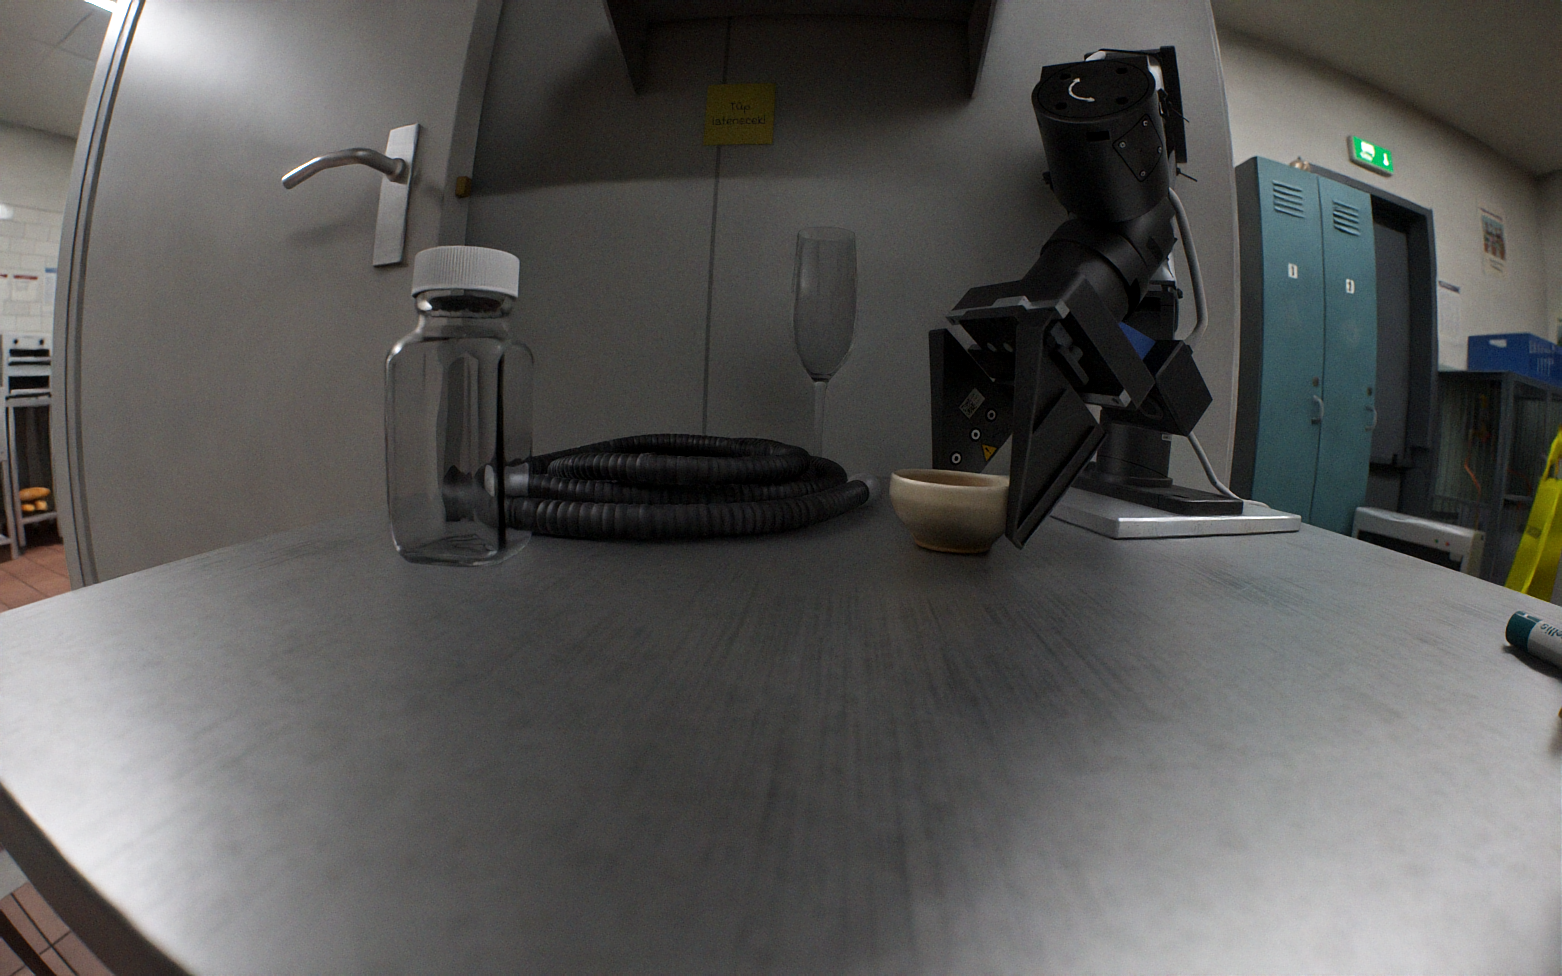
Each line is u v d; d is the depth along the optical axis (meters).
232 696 0.098
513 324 0.620
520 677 0.134
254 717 0.093
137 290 0.536
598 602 0.193
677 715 0.125
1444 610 0.174
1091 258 0.265
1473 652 0.129
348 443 0.525
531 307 0.615
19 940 0.216
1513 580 0.993
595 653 0.153
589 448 0.497
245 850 0.059
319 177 0.489
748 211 0.582
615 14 0.473
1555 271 1.597
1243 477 1.710
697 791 0.098
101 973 0.326
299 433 0.530
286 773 0.080
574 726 0.116
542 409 0.630
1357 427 1.582
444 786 0.088
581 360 0.618
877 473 0.608
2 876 0.330
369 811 0.077
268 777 0.077
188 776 0.069
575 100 0.578
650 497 0.350
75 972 0.297
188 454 0.555
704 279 0.596
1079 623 0.188
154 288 0.531
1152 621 0.188
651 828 0.087
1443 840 0.058
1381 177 1.795
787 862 0.081
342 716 0.103
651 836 0.085
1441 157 1.710
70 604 0.113
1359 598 0.201
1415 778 0.078
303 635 0.136
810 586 0.224
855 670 0.152
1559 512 0.820
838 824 0.091
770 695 0.137
